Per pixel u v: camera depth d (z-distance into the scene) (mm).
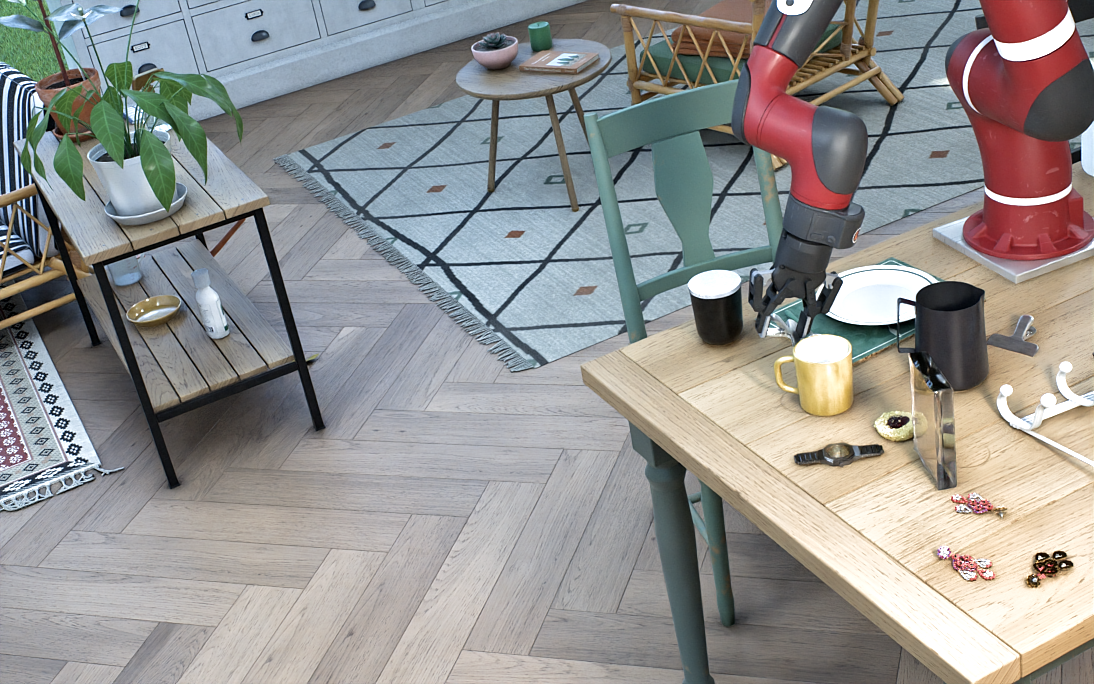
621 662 2795
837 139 1952
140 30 5852
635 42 6039
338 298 4382
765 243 4240
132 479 3663
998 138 2319
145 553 3369
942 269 2405
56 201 3606
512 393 3736
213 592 3197
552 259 4371
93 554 3399
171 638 3079
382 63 6349
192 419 3881
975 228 2436
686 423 2124
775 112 2002
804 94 5223
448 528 3266
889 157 4630
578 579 3035
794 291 2094
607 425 3533
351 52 6265
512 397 3718
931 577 1747
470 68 4718
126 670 3010
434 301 4263
